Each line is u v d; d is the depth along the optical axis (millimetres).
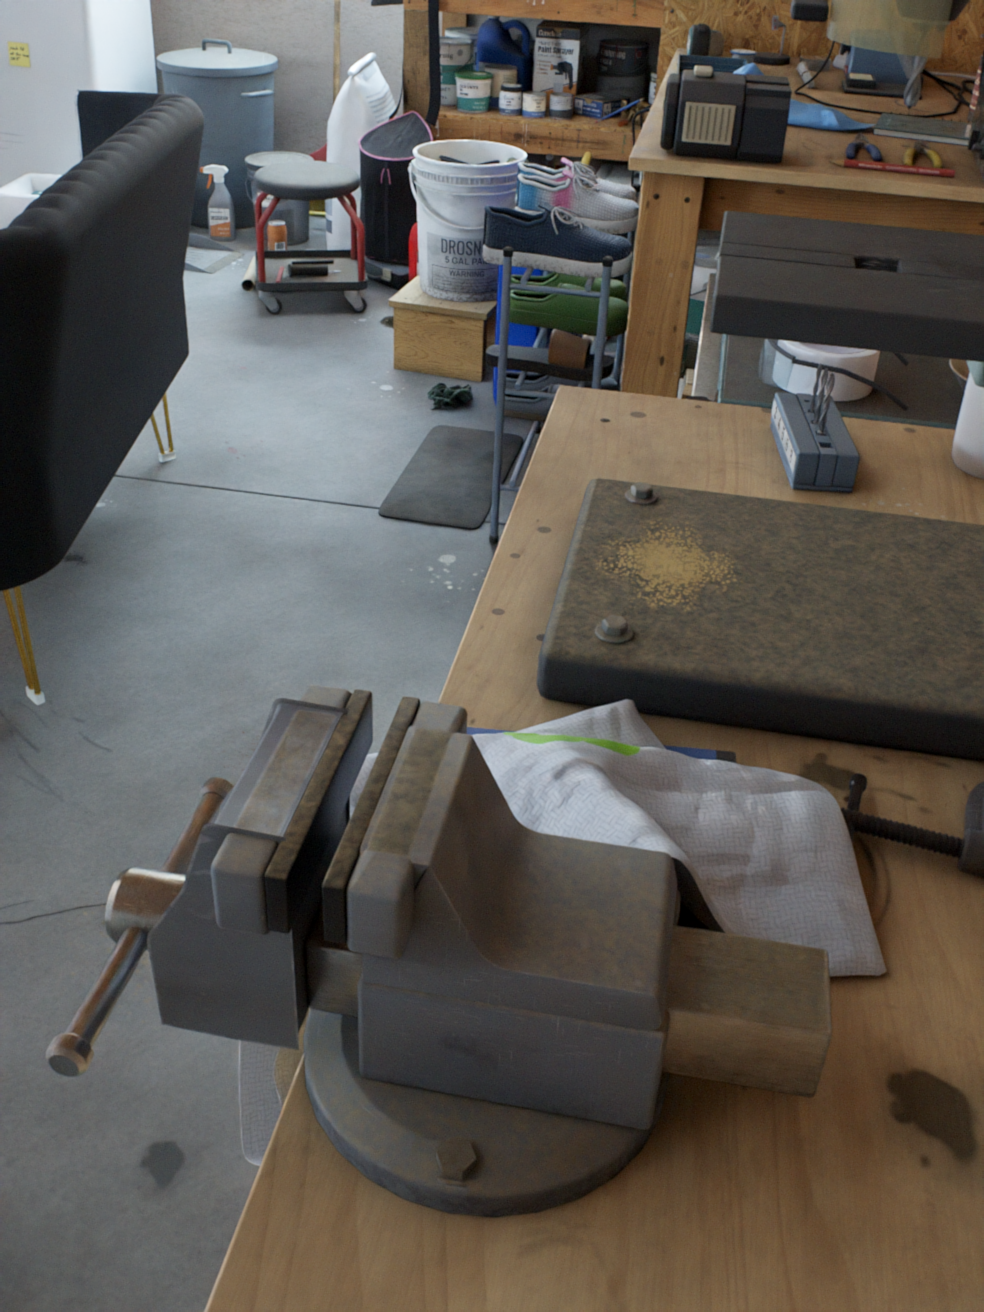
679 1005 466
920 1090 521
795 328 630
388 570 2656
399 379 3538
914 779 693
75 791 2030
